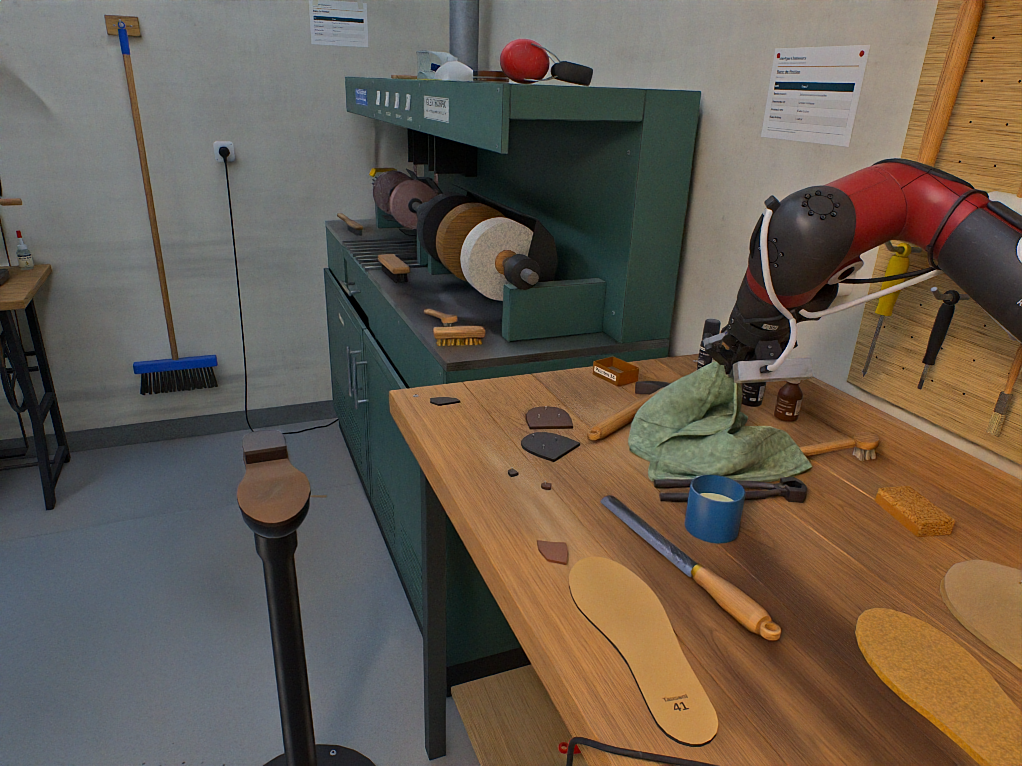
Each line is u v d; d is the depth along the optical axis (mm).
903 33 1030
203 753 1609
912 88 1027
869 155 1107
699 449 1053
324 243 2908
